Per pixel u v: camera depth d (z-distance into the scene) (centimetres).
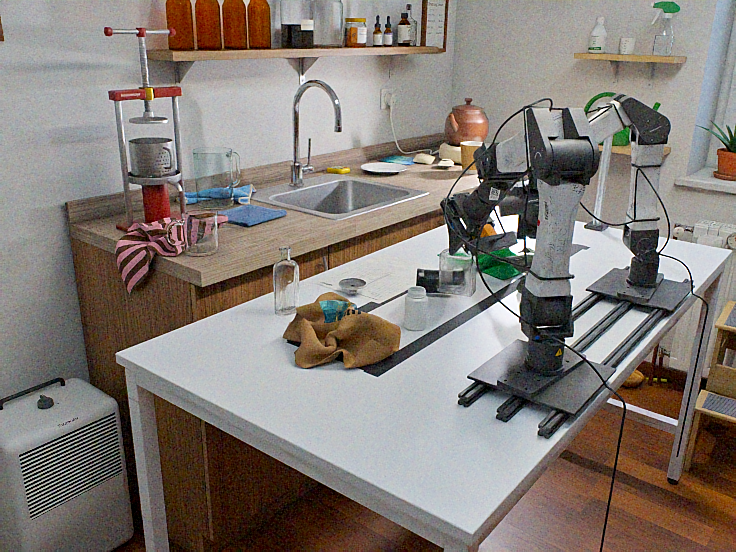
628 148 263.0
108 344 191.3
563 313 116.7
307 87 220.1
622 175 282.1
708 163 286.0
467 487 94.7
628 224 157.8
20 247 181.0
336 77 259.8
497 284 169.6
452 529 88.0
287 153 249.1
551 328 120.1
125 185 177.3
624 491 221.8
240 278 167.8
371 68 274.4
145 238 174.0
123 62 191.5
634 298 154.1
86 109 186.3
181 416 175.8
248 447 184.5
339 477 99.3
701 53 252.2
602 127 148.3
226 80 220.4
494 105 310.7
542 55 290.6
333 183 242.9
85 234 183.3
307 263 185.8
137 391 131.6
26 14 168.7
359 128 277.2
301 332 131.0
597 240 206.5
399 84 290.9
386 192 237.0
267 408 113.1
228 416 112.7
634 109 144.5
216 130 221.9
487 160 133.3
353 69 266.2
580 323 148.1
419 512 90.9
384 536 200.1
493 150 131.6
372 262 183.3
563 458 238.1
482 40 306.3
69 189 187.8
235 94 224.5
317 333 132.6
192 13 204.9
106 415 177.5
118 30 166.1
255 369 125.7
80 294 194.3
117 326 185.2
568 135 111.9
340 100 264.6
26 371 190.4
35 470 165.2
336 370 126.0
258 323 144.9
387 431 107.4
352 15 258.7
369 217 199.5
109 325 188.0
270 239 177.5
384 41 263.4
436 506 90.9
